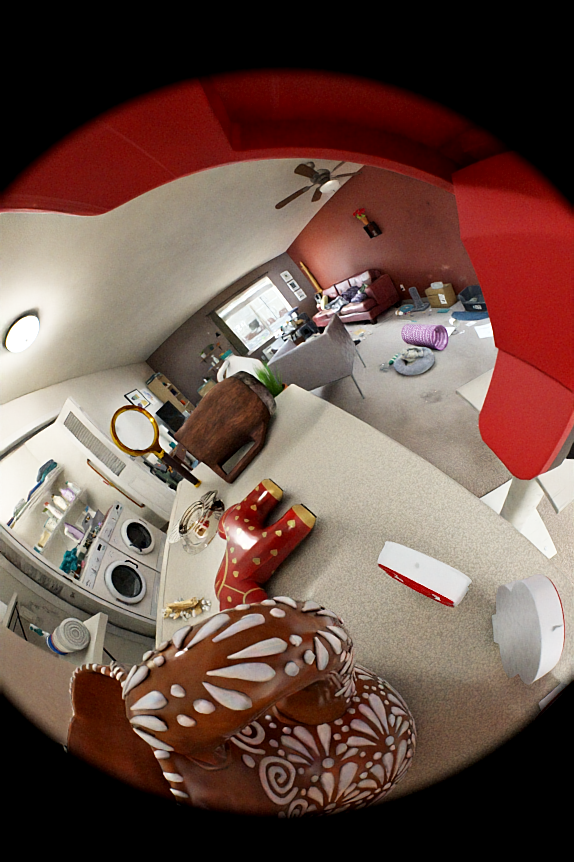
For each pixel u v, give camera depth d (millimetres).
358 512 178
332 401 2199
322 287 4710
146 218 767
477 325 1401
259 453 371
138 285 1611
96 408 2124
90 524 1656
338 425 286
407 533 135
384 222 1793
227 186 900
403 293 2802
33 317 593
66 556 1056
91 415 1970
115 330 2051
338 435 271
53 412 1363
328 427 297
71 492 1847
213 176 690
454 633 63
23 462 1336
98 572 1186
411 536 132
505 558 71
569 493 94
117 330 2102
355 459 225
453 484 133
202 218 1228
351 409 1890
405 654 72
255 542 172
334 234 2754
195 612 189
